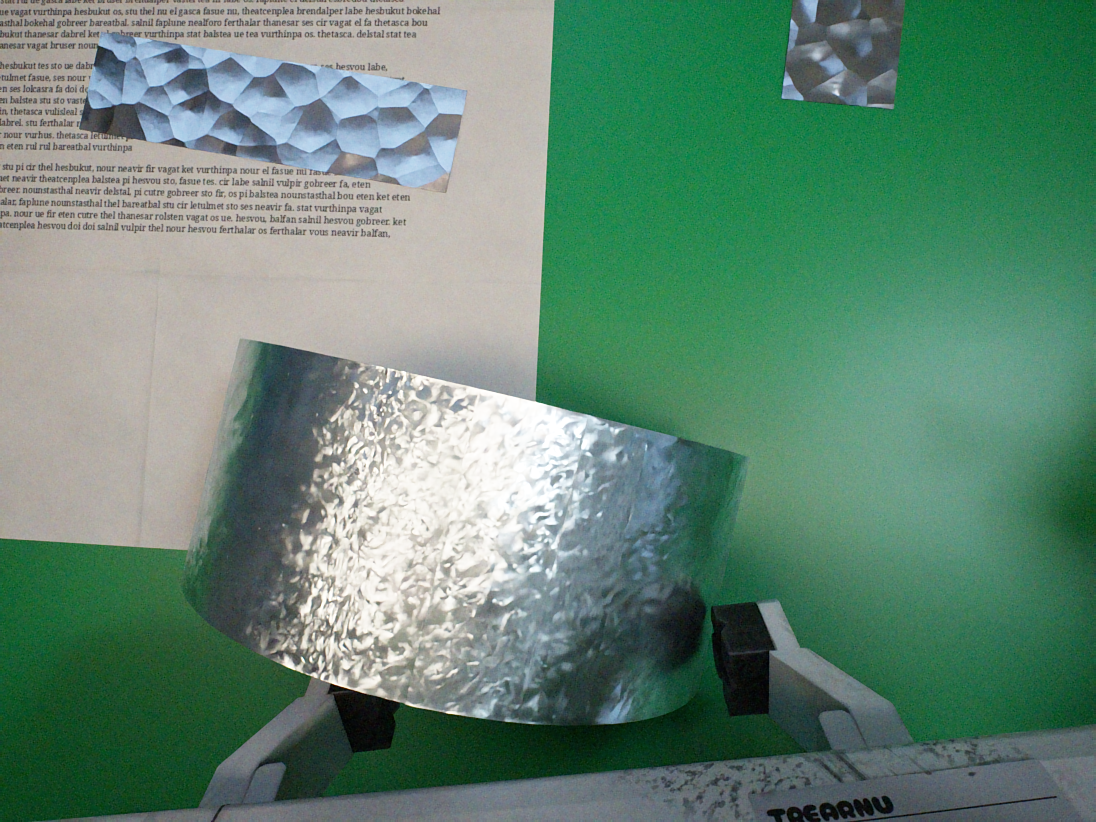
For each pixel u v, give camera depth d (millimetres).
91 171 279
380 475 129
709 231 261
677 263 261
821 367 256
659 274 261
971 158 255
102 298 276
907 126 258
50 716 270
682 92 264
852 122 259
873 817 101
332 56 274
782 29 262
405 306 268
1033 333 251
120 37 280
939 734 247
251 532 139
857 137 259
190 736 266
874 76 259
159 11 280
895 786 104
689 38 265
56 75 282
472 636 127
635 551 138
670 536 143
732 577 255
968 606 248
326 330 269
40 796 269
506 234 266
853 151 259
